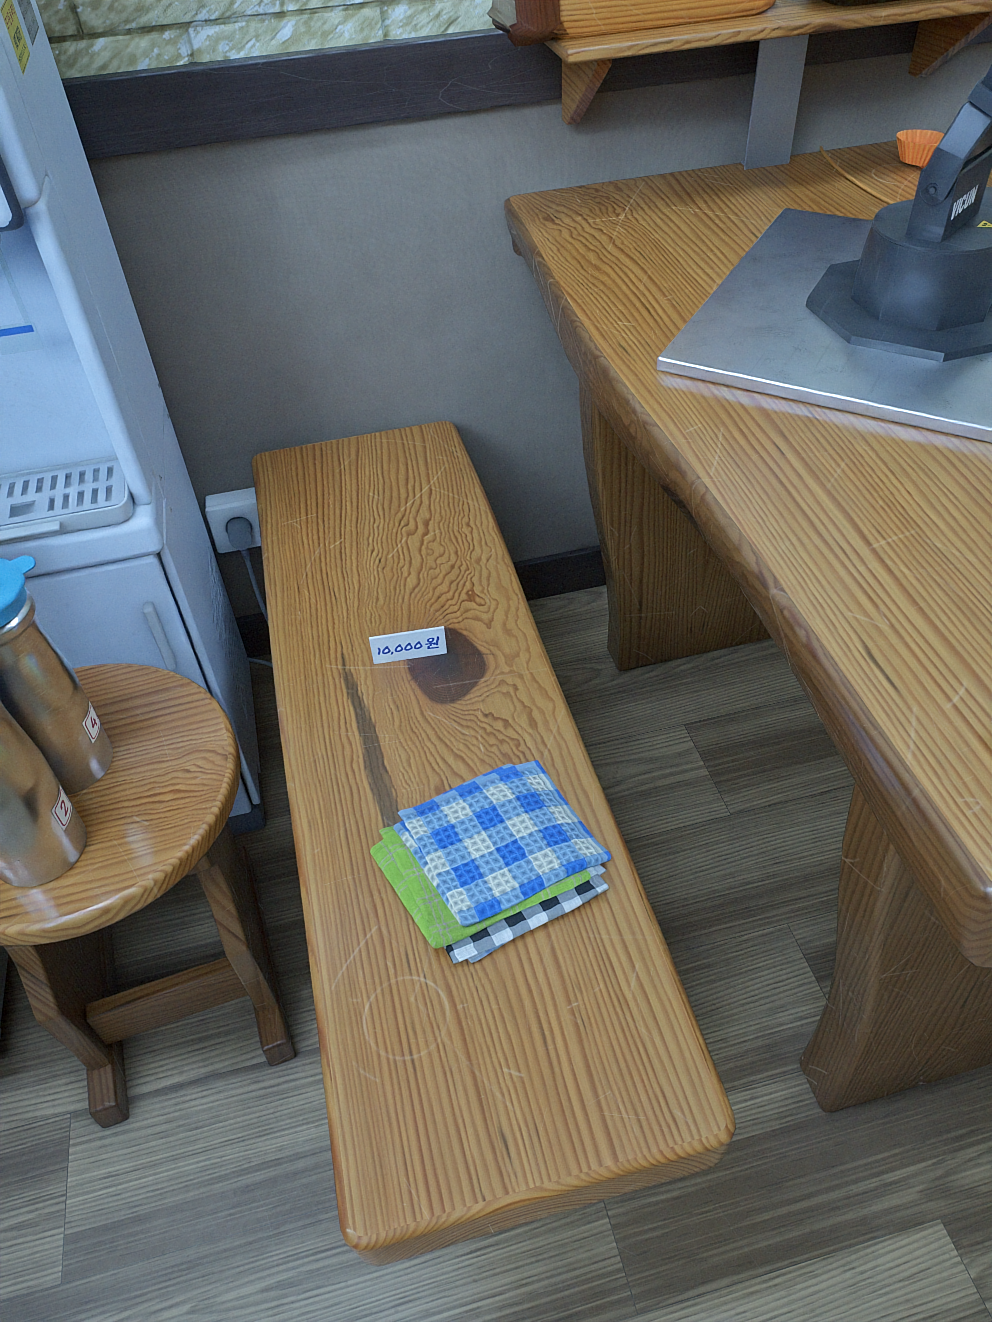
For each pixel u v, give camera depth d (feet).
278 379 4.602
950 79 4.418
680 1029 2.632
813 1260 3.432
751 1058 3.936
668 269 3.591
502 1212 2.365
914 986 3.064
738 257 3.636
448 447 4.666
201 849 3.097
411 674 3.615
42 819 2.831
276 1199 3.649
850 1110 3.779
